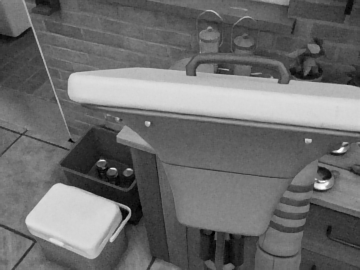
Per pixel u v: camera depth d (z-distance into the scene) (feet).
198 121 1.178
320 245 4.277
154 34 5.629
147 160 4.567
